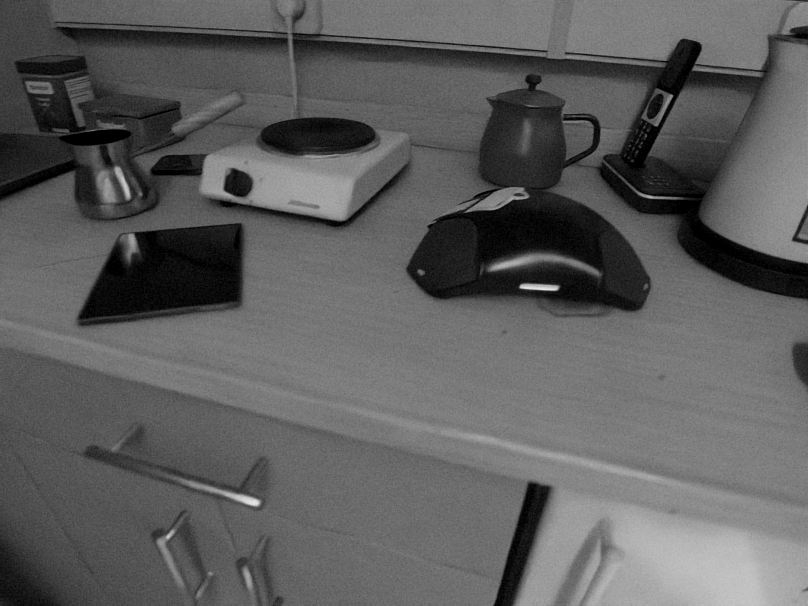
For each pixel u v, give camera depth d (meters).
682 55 0.599
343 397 0.326
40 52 0.854
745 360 0.373
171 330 0.378
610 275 0.414
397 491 0.388
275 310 0.406
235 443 0.415
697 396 0.338
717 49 0.627
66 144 0.501
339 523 0.437
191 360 0.350
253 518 0.476
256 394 0.337
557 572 0.420
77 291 0.418
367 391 0.331
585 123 0.755
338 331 0.386
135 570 0.644
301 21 0.732
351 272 0.462
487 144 0.655
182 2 0.782
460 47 0.713
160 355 0.353
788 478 0.282
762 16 0.596
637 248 0.527
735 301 0.444
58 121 0.791
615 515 0.363
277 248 0.497
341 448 0.379
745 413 0.326
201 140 0.801
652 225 0.580
